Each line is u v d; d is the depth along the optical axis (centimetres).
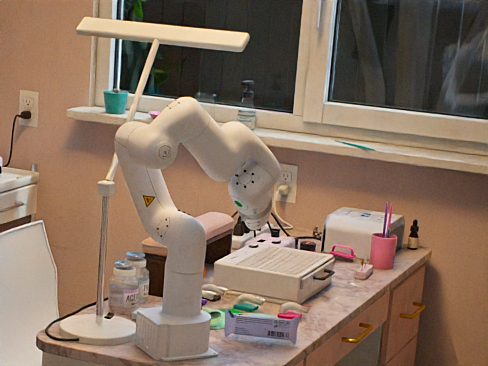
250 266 315.7
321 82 387.2
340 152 377.8
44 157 431.2
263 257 325.6
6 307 348.8
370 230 358.9
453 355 386.4
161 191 273.7
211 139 260.8
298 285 309.3
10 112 433.1
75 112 411.7
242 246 361.8
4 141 436.4
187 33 282.7
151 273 311.4
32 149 432.5
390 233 376.6
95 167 423.9
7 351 345.8
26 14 422.9
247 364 268.0
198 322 268.2
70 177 428.6
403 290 357.7
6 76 430.9
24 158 434.5
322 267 322.0
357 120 385.0
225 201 407.0
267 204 274.2
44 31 421.4
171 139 257.0
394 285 343.4
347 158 387.5
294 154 394.2
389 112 380.5
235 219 406.8
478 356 383.3
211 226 328.9
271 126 399.0
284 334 282.0
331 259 330.6
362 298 321.9
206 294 306.4
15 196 408.3
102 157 422.1
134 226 422.4
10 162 437.1
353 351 354.1
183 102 258.2
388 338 351.2
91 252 431.2
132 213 421.7
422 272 374.9
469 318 382.0
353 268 350.0
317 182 393.0
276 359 272.2
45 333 279.3
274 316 301.5
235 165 265.1
